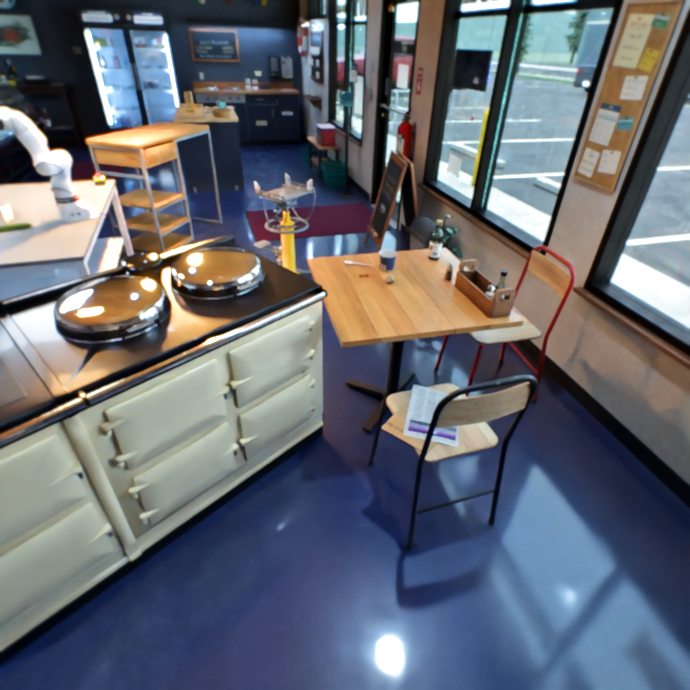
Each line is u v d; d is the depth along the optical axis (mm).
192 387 1471
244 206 5320
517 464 2150
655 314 2074
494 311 1832
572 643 1510
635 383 2152
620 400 2253
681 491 1994
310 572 1687
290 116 8168
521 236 2879
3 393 1177
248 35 7790
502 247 3036
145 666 1422
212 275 1637
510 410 1470
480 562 1737
